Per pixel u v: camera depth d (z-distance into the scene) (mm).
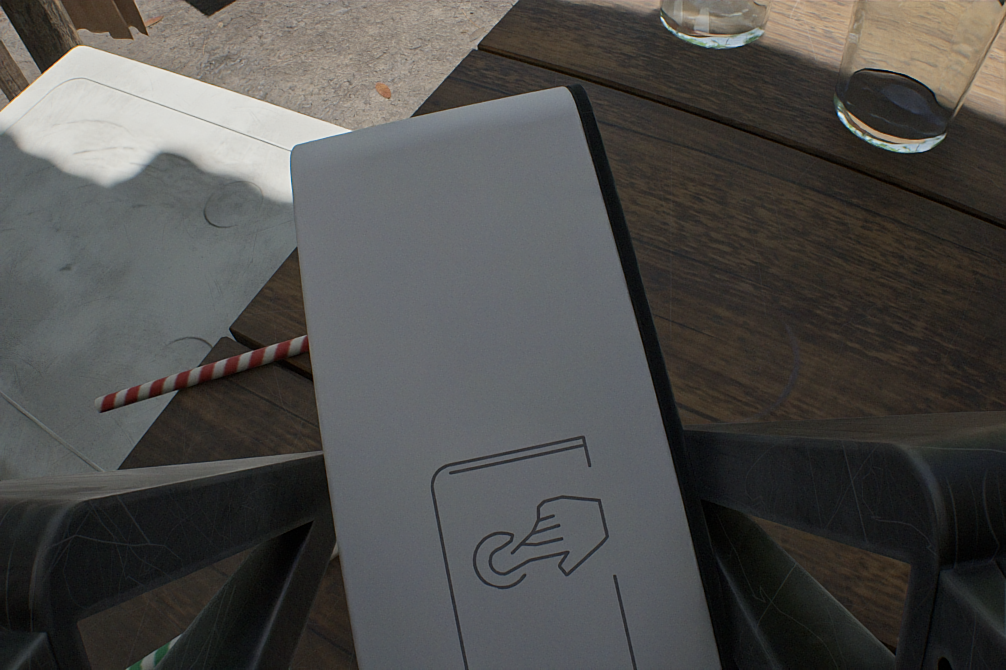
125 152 664
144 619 232
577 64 365
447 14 1903
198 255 586
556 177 117
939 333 270
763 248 297
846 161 321
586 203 115
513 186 117
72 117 703
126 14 1325
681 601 97
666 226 306
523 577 99
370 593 99
